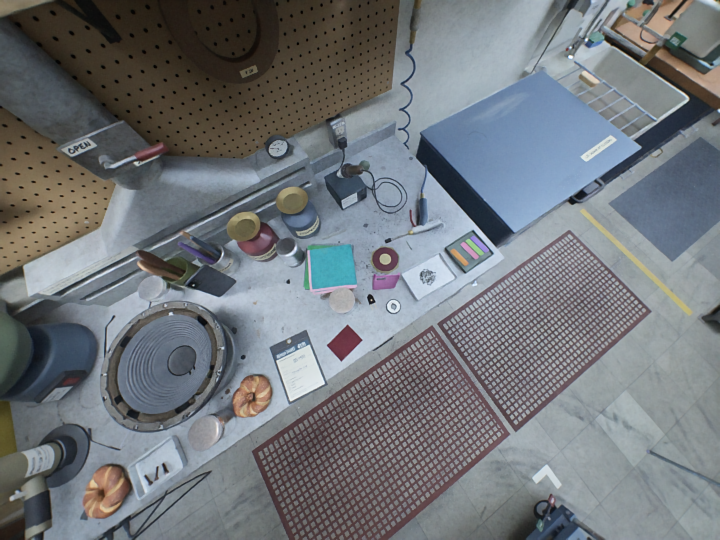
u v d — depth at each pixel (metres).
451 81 0.995
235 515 1.299
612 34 1.259
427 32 0.757
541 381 1.517
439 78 0.945
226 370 0.685
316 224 0.816
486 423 1.440
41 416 0.668
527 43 1.062
